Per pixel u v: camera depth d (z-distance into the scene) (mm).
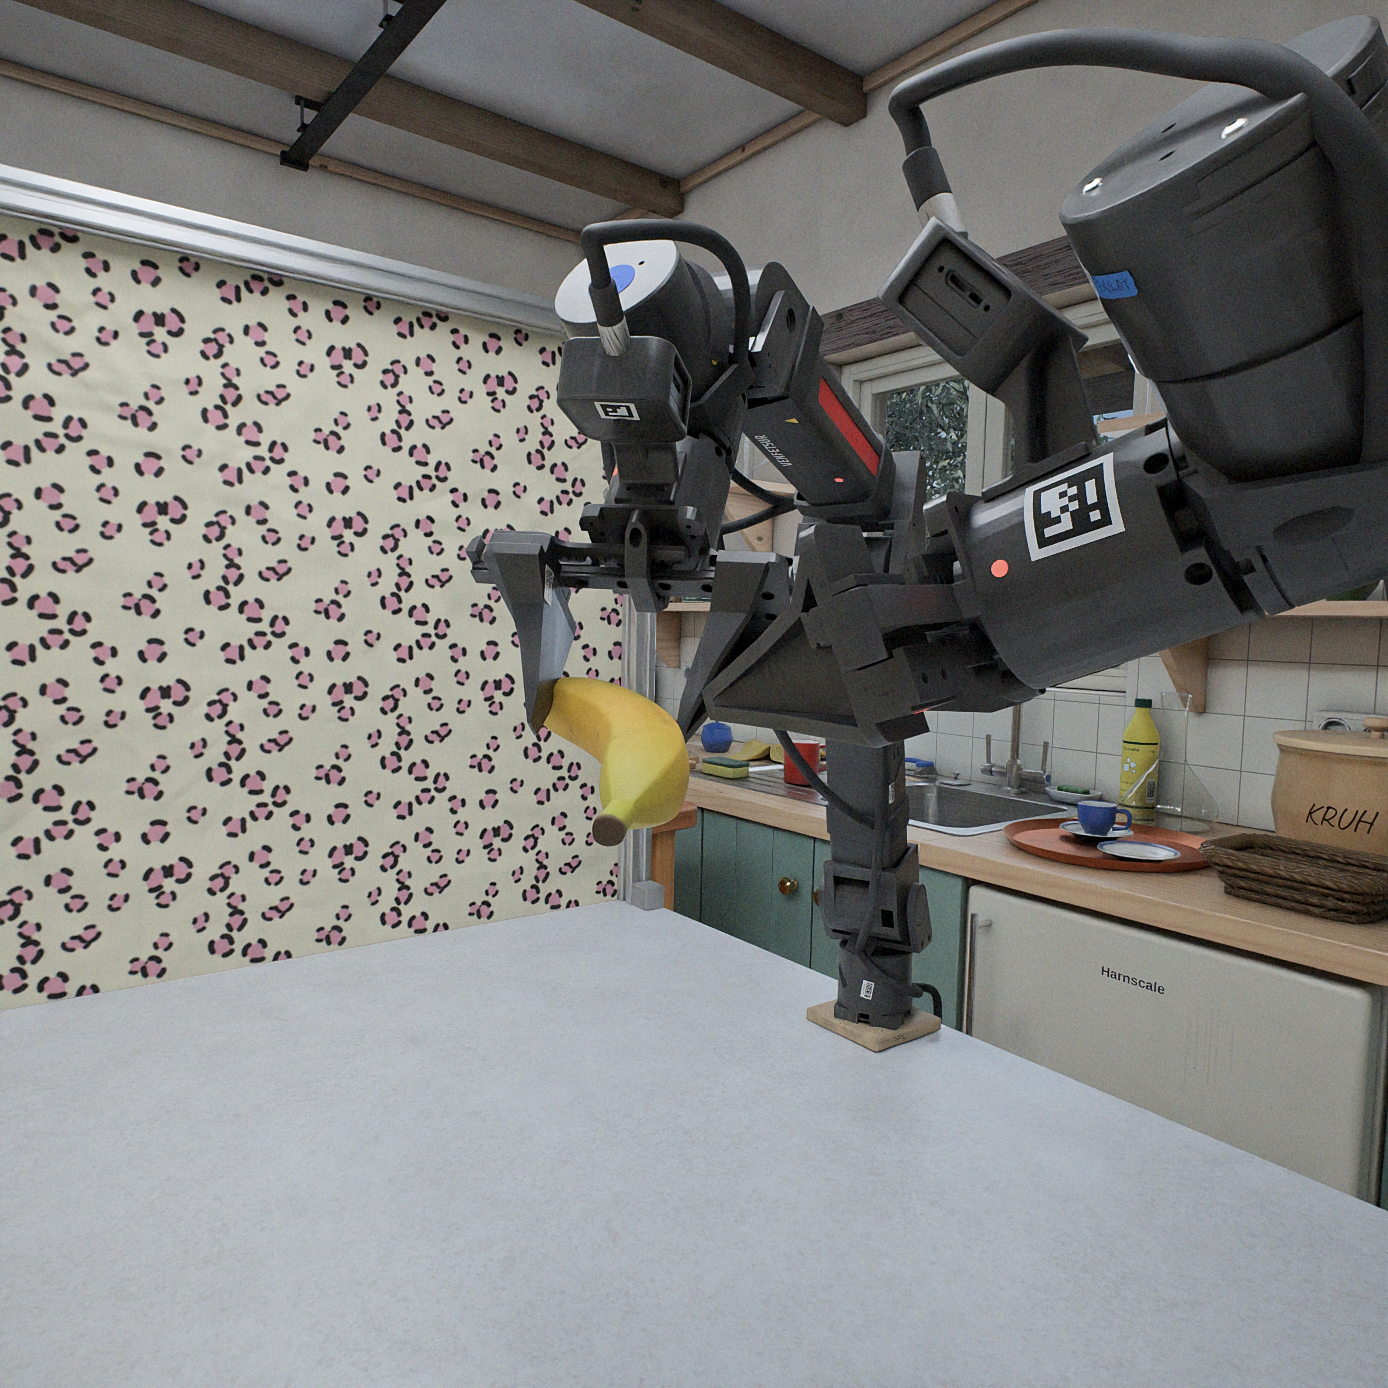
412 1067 734
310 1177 588
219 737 907
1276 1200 586
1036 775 2032
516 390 1061
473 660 1053
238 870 925
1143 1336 471
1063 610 251
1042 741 2094
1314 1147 1164
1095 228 204
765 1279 505
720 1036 801
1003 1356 456
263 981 898
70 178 2553
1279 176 181
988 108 2171
